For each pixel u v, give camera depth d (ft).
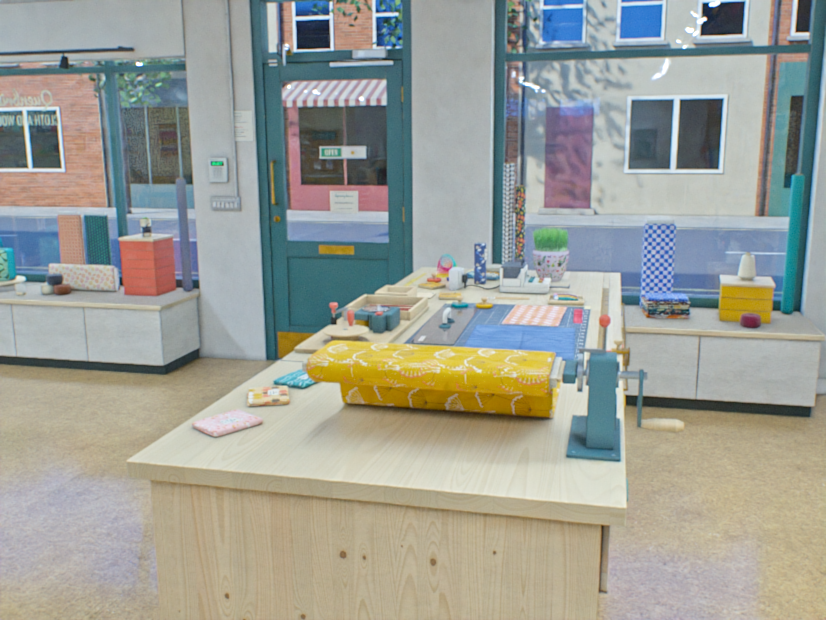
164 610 6.042
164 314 18.411
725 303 16.179
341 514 5.536
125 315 18.427
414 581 5.507
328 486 5.412
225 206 19.201
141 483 12.700
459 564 5.403
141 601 9.430
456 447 5.953
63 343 18.963
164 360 18.494
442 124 17.675
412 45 17.490
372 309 9.571
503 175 18.023
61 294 19.436
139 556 10.457
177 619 6.031
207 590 5.916
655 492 12.254
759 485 12.478
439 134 17.733
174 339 18.880
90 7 19.001
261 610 5.841
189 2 18.459
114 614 9.173
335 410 6.791
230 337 19.898
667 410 15.963
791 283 16.647
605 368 5.764
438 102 17.601
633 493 12.225
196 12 18.467
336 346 6.413
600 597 9.450
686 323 16.092
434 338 9.148
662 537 10.866
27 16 19.421
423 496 5.265
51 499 12.150
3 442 14.484
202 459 5.759
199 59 18.672
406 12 17.447
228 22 18.284
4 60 19.795
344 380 6.056
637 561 10.252
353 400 6.848
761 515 11.482
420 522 5.409
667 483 12.572
